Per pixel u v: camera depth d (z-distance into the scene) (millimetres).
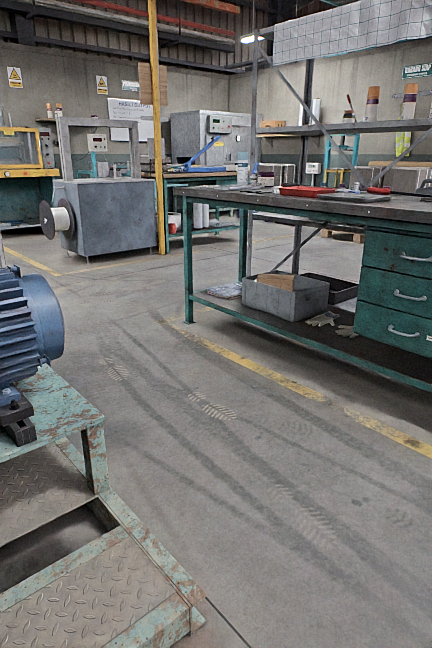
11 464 1428
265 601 1102
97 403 1975
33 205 6469
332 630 1035
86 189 4169
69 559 1099
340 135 6315
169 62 7544
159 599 1001
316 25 2352
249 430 1784
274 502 1415
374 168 5693
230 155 7383
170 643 974
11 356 1141
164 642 958
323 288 2440
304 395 2044
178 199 8132
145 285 3752
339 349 2035
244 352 2487
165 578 1051
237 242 5591
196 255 4868
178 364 2343
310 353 2476
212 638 1018
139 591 1019
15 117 6029
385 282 1772
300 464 1589
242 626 1044
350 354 1986
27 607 982
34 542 1268
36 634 927
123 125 4482
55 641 914
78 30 6466
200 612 1075
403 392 2072
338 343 2099
